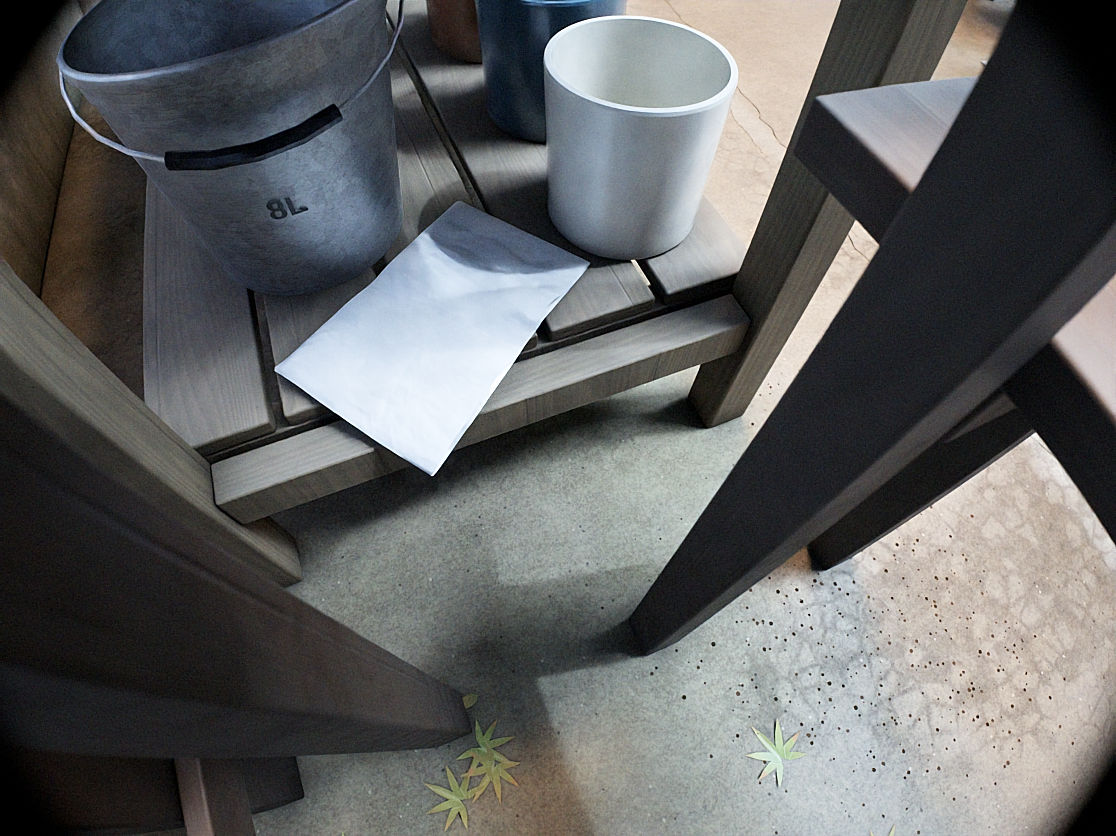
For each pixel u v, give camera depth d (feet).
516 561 2.046
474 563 2.039
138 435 1.158
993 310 0.391
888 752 1.744
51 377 0.895
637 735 1.776
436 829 1.631
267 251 1.519
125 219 2.916
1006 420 1.156
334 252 1.614
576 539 2.090
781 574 2.039
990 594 2.002
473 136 2.107
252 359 1.590
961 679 1.854
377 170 1.542
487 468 2.223
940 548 2.092
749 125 3.387
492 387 1.598
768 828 1.641
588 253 1.813
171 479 1.250
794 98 3.572
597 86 1.761
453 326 1.647
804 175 1.353
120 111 1.083
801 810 1.664
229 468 1.489
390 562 2.034
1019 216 0.347
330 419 1.593
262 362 1.618
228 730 0.451
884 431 0.544
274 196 1.357
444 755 1.735
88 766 0.835
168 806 1.007
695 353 1.796
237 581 0.469
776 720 1.798
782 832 1.634
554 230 1.862
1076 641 1.904
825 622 1.955
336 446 1.528
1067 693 1.811
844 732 1.777
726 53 1.503
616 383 1.755
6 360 0.799
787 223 1.475
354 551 2.051
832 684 1.853
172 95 1.044
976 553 2.082
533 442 2.283
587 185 1.584
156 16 1.393
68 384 0.943
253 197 1.339
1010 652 1.895
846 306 0.539
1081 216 0.305
